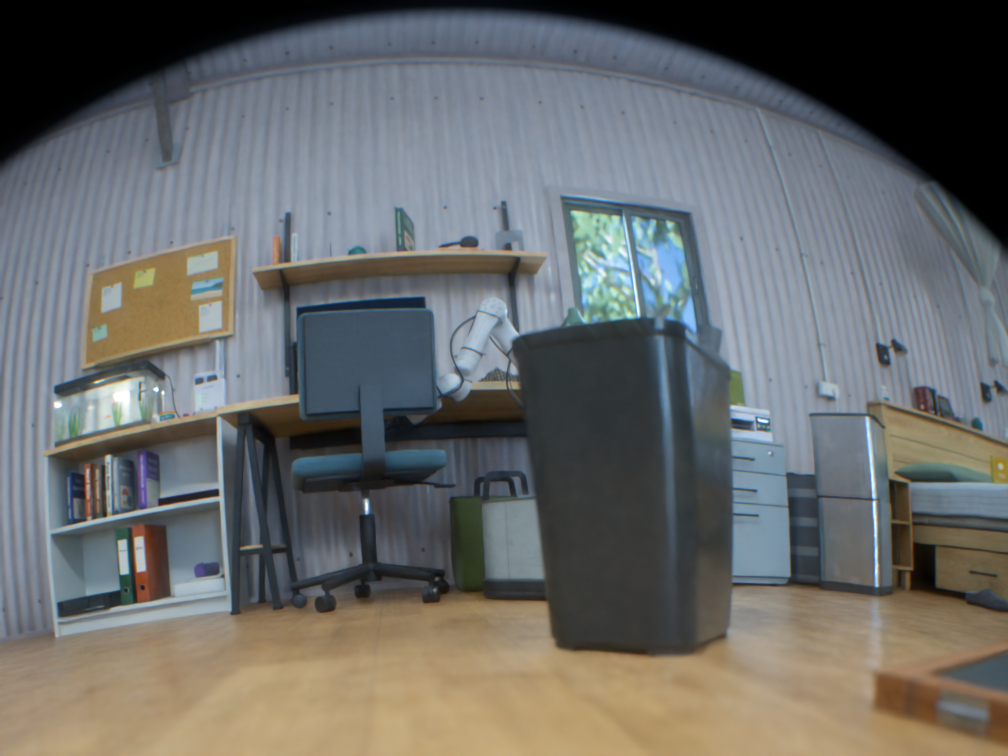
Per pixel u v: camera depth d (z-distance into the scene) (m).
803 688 0.739
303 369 1.729
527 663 0.952
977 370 2.728
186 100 1.956
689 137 2.256
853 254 2.505
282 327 2.509
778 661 0.908
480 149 2.279
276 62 1.876
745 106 2.143
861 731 0.563
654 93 2.137
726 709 0.660
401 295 2.512
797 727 0.586
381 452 1.833
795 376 2.747
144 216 2.208
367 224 2.382
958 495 2.277
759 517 2.402
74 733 0.739
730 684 0.771
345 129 2.162
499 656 1.021
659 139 2.276
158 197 2.186
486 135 2.236
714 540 0.987
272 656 1.188
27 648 2.131
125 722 0.771
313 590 2.871
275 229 2.344
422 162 2.280
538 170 2.328
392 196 2.335
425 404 1.836
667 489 0.868
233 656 1.237
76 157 1.972
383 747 0.598
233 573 2.231
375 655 1.104
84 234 2.185
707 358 0.889
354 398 1.783
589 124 2.235
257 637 1.507
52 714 0.868
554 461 0.941
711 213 2.432
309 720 0.710
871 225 2.424
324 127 2.155
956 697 0.541
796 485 2.556
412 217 2.382
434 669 0.946
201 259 2.320
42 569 2.696
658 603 0.930
